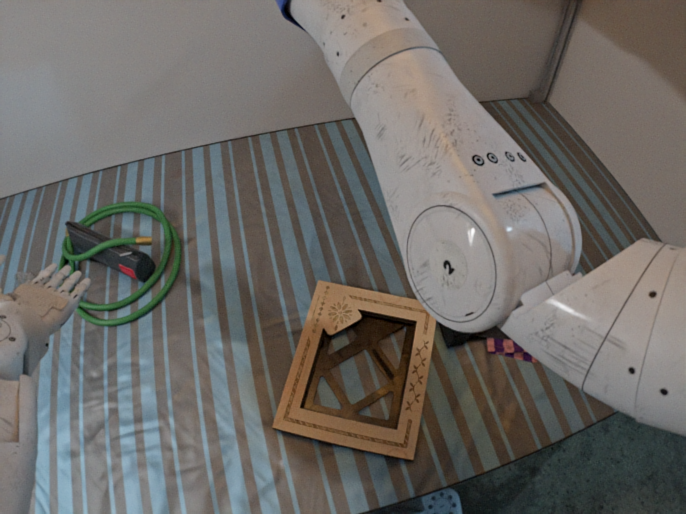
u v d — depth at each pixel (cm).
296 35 80.5
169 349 66.3
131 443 56.8
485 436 58.3
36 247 78.4
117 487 52.7
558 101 104.7
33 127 77.0
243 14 73.9
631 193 86.7
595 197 87.2
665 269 16.1
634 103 78.6
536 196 24.8
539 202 24.5
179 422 59.3
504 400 61.5
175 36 73.2
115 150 89.3
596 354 17.5
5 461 25.0
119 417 59.1
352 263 76.5
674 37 63.1
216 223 81.9
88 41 67.7
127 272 71.1
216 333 68.2
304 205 84.6
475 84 102.0
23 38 62.1
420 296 27.2
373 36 27.5
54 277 52.4
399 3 29.2
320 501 53.2
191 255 77.4
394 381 63.0
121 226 81.6
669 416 14.8
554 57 96.9
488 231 21.6
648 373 15.2
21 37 61.8
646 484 115.0
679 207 73.1
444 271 24.9
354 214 83.3
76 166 88.8
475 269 22.9
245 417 60.2
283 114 95.5
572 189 88.5
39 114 75.3
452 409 60.9
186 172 90.6
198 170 90.9
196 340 67.4
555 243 23.9
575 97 97.6
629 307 16.4
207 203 85.1
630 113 80.7
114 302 69.9
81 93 75.5
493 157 24.2
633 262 17.4
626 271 17.3
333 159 92.6
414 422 57.9
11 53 63.3
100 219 82.4
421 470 55.7
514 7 85.4
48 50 65.8
